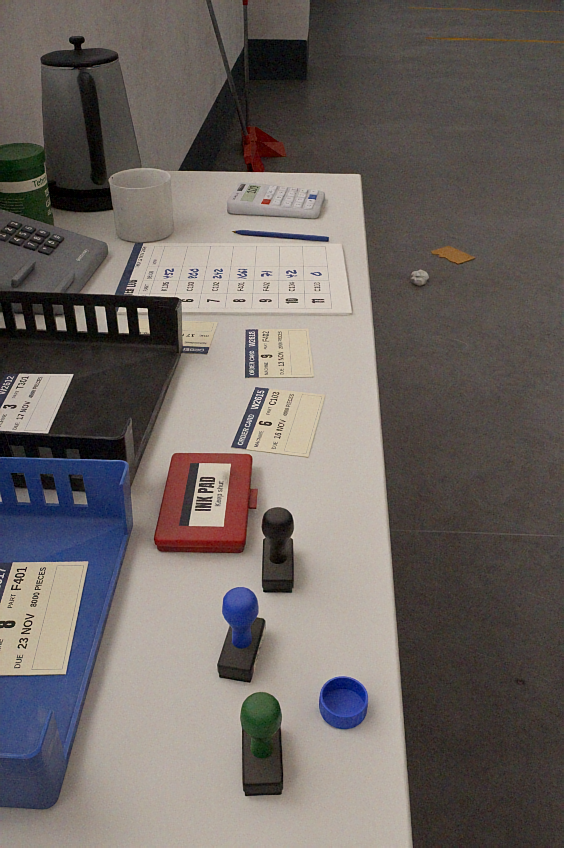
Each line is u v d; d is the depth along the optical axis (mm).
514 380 2223
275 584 578
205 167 3566
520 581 1601
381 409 2105
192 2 3057
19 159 1062
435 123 4445
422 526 1735
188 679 522
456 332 2449
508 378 2232
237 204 1199
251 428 752
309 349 874
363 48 6319
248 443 733
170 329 857
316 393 803
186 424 759
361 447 730
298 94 5003
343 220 1191
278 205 1199
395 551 1672
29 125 1429
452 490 1834
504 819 1195
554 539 1700
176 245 1103
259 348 875
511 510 1777
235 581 594
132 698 510
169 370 816
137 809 448
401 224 3180
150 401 784
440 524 1740
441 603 1554
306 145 4078
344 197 1274
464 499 1808
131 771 468
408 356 2330
